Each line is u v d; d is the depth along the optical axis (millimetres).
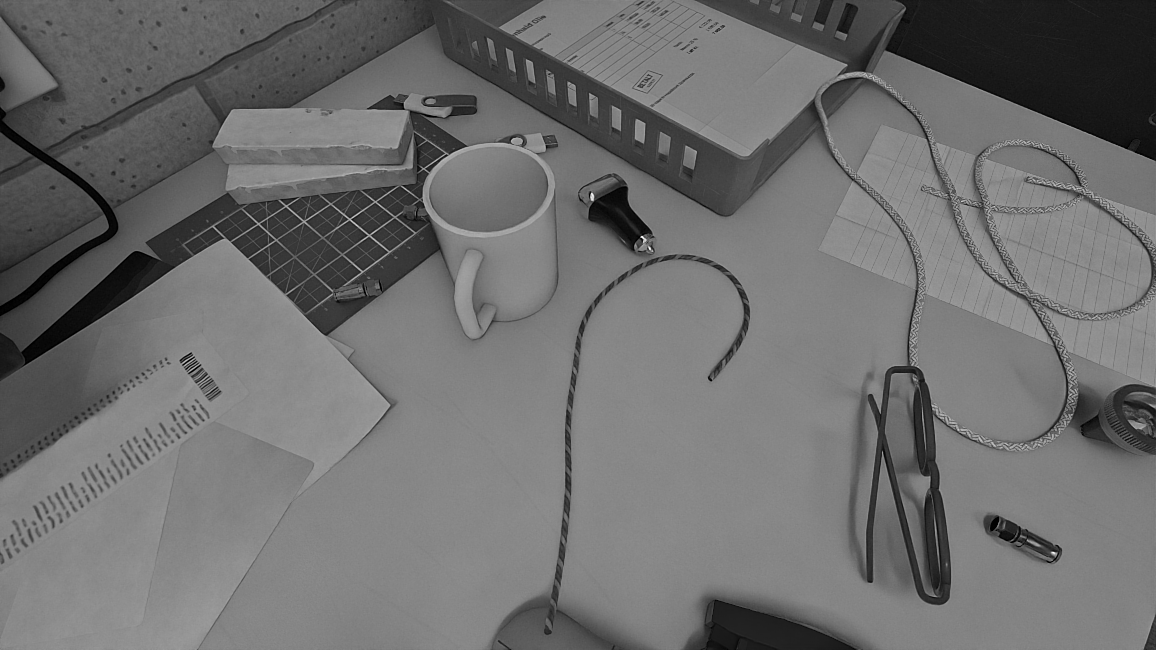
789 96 528
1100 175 484
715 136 500
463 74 567
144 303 425
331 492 351
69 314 422
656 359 397
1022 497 345
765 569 325
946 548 292
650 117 440
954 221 459
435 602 319
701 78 544
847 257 441
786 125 510
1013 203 468
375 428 373
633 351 400
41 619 314
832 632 308
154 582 324
